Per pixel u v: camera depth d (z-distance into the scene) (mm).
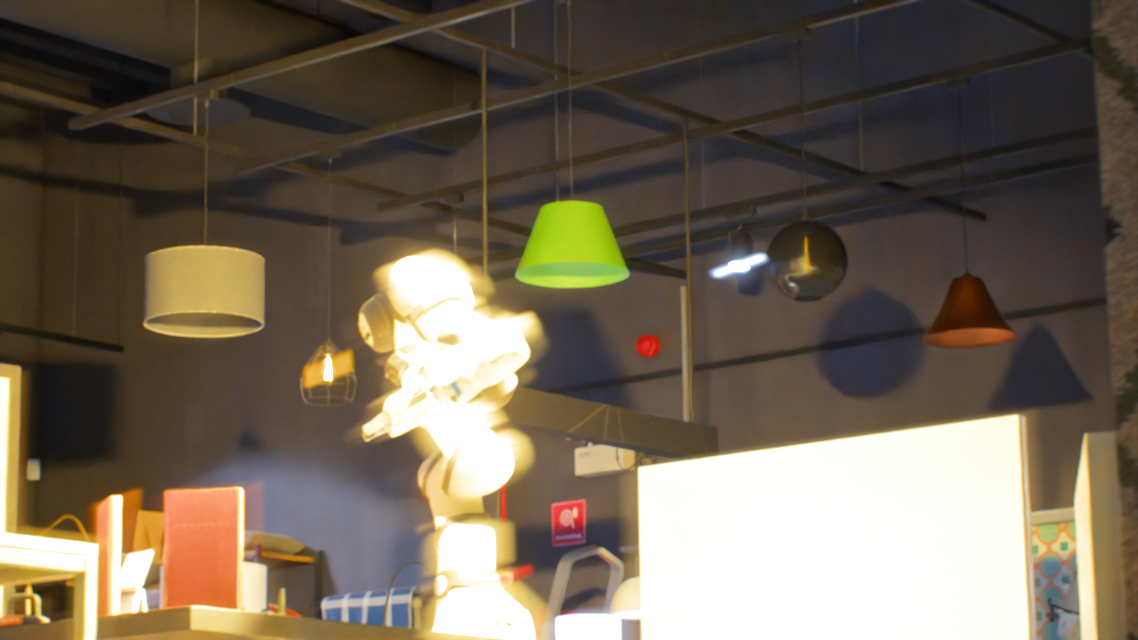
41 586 14420
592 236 8124
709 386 12247
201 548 4667
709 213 10969
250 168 10382
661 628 8135
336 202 13951
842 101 9642
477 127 12542
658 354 12461
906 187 11000
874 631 7663
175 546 4676
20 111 15445
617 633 8540
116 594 4723
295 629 4695
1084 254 11124
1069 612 9219
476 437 5226
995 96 11511
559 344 12850
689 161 12515
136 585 5121
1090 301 11060
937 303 11541
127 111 9639
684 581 8107
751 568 7961
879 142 11855
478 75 12605
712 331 12283
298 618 4704
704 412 12243
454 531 5242
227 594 4644
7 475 6882
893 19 11906
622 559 12415
